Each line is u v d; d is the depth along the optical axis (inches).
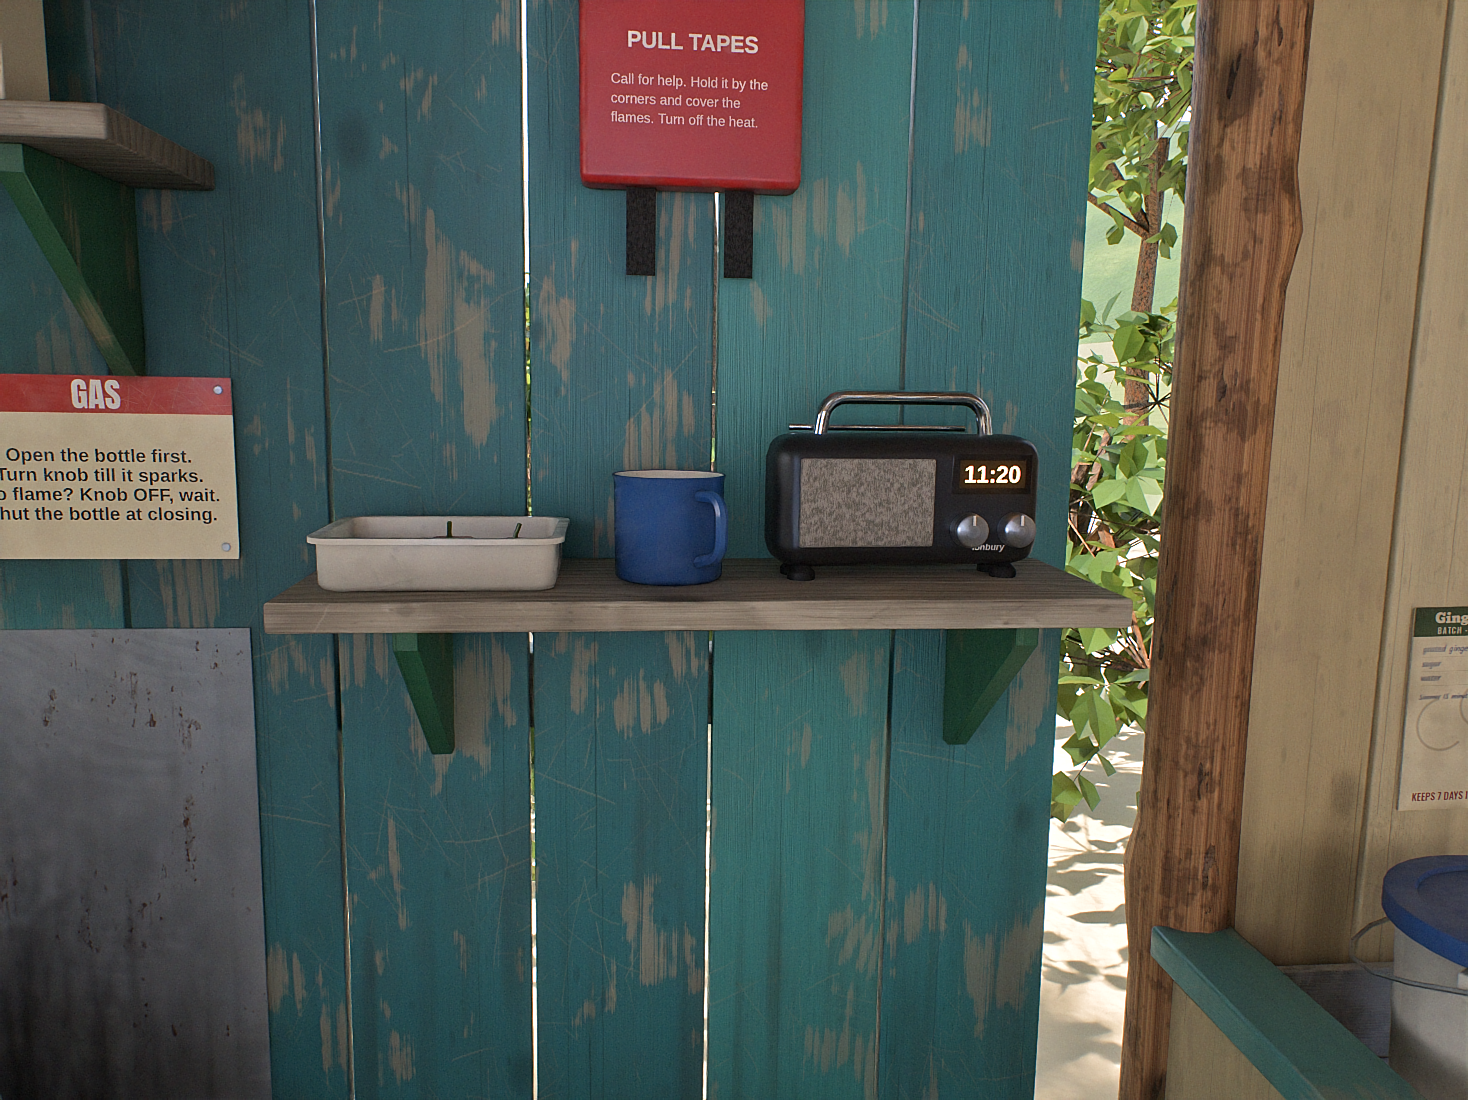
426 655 33.82
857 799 41.96
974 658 38.19
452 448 38.47
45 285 36.32
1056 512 41.18
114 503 37.34
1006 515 35.92
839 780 41.77
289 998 40.74
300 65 36.22
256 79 36.14
